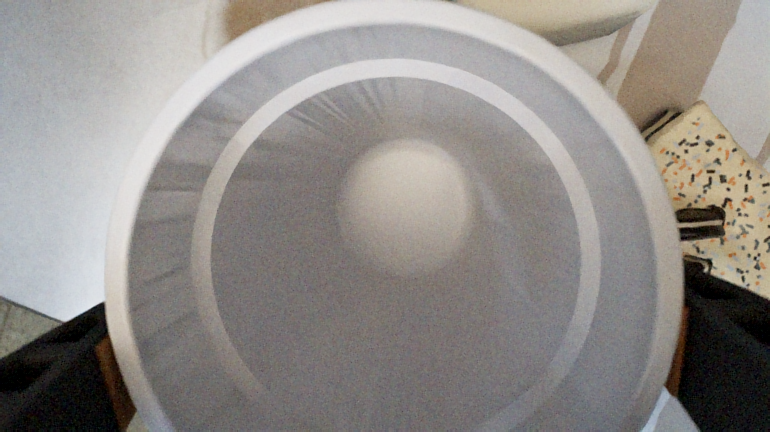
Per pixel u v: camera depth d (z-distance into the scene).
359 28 0.082
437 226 0.245
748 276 0.214
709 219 0.205
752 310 0.080
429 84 0.109
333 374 0.137
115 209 0.085
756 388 0.068
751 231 0.213
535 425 0.104
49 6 0.261
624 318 0.093
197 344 0.106
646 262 0.085
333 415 0.119
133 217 0.085
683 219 0.204
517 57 0.080
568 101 0.083
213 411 0.100
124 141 0.265
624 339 0.091
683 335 0.085
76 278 0.273
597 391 0.094
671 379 0.088
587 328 0.106
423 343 0.165
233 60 0.082
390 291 0.221
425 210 0.245
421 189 0.244
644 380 0.083
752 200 0.212
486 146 0.153
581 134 0.090
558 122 0.095
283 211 0.160
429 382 0.138
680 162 0.213
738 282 0.214
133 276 0.088
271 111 0.106
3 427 0.066
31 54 0.263
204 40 0.258
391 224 0.246
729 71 0.247
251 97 0.096
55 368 0.078
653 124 0.238
